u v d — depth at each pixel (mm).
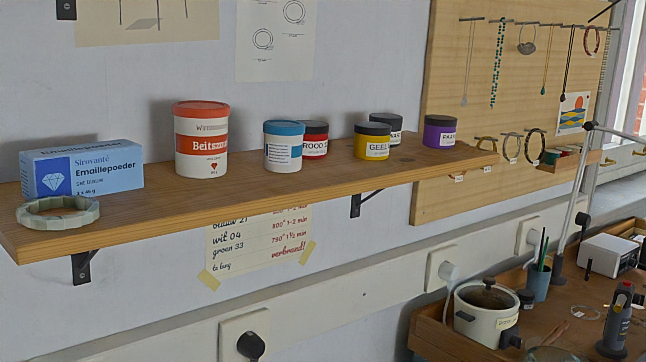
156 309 842
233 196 665
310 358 1084
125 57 723
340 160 850
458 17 1093
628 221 1840
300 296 969
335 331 1111
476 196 1281
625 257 1504
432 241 1205
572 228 1557
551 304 1362
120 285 796
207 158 717
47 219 533
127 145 655
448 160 888
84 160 618
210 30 787
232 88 834
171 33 752
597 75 1519
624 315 1128
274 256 963
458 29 1101
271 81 873
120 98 732
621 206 1796
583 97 1493
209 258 879
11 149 662
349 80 976
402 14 1018
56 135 692
